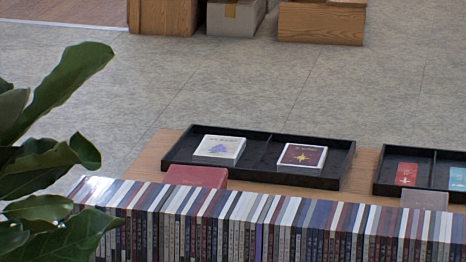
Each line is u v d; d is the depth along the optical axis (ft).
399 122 14.454
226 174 8.934
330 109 14.844
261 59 16.820
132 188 7.955
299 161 9.398
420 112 14.828
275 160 9.602
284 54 17.087
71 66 6.617
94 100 14.929
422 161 9.668
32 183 6.767
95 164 6.641
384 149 9.685
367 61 16.866
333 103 15.068
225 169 8.972
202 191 7.938
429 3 20.223
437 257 7.338
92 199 7.764
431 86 15.846
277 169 9.345
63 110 14.540
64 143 6.538
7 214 6.721
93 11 19.109
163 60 16.646
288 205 7.757
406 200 8.484
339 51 17.309
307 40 17.658
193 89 15.453
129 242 7.712
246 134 10.037
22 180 6.751
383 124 14.370
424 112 14.832
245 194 7.910
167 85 15.583
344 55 17.121
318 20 17.540
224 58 16.818
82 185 7.980
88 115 14.392
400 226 7.520
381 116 14.645
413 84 15.908
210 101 15.013
